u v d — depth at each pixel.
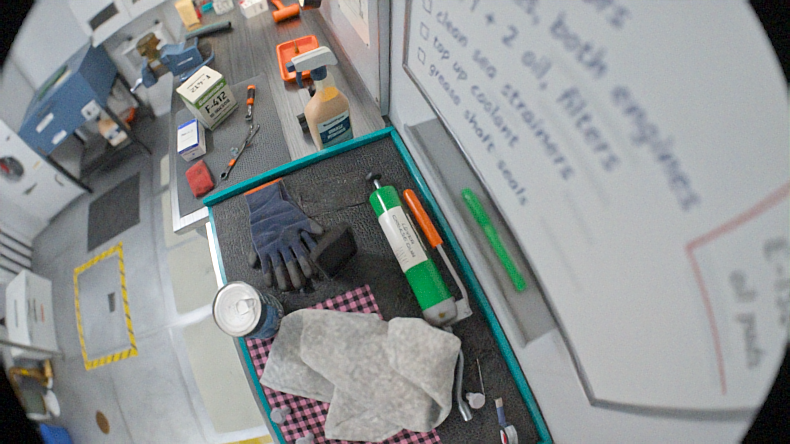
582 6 0.141
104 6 0.872
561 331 0.308
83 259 1.499
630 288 0.194
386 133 0.672
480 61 0.280
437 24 0.319
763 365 0.059
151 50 0.730
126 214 1.644
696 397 0.120
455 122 0.389
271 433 0.470
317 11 0.914
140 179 1.756
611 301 0.221
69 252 1.508
